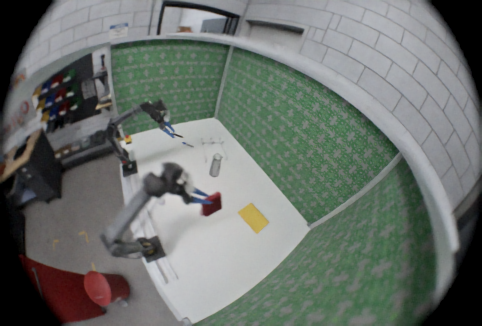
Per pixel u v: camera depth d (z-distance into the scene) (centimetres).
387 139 46.8
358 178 65.7
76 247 58.5
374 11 33.4
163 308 67.7
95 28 44.6
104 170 142.1
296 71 78.5
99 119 124.2
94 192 115.6
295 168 103.6
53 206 60.5
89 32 41.9
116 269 74.3
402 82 48.0
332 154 77.2
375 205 40.6
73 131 96.8
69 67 47.6
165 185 39.8
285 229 96.8
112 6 39.2
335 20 68.0
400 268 8.9
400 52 37.2
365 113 52.1
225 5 116.6
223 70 132.0
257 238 87.2
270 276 64.5
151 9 74.9
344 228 51.7
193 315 41.1
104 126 136.3
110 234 26.3
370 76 70.4
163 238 69.1
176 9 275.7
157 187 36.6
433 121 31.8
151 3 68.1
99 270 61.3
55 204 64.8
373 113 11.7
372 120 50.0
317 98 74.5
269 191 118.8
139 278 80.8
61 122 69.2
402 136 9.0
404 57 36.3
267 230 93.2
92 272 40.5
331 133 74.3
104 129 138.8
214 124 164.6
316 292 25.9
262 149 126.8
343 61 84.0
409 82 42.3
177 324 59.0
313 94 75.6
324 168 84.0
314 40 95.0
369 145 56.5
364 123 56.0
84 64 63.5
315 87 72.9
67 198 84.5
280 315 24.3
